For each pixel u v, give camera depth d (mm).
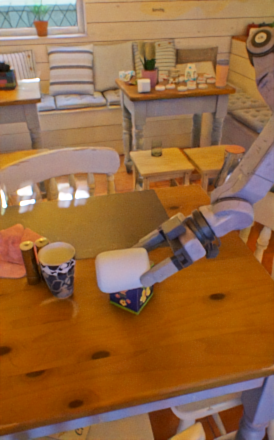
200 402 962
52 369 699
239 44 3437
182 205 1200
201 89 2456
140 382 674
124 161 3092
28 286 889
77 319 801
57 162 1332
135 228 1090
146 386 668
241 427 975
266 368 700
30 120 2414
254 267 939
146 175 2110
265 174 614
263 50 1037
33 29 3237
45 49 3231
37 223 1117
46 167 1320
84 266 949
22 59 3142
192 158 2270
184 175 2201
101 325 787
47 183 2232
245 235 1152
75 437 889
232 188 653
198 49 3477
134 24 3291
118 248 1009
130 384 671
